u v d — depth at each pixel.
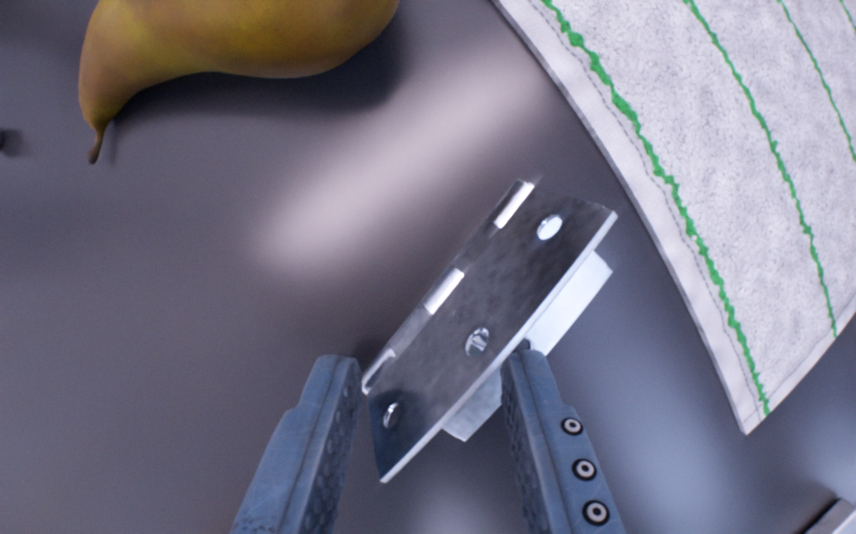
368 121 0.100
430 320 0.094
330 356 0.088
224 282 0.109
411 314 0.101
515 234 0.084
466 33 0.095
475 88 0.098
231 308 0.110
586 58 0.091
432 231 0.104
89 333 0.115
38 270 0.113
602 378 0.108
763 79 0.087
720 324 0.100
